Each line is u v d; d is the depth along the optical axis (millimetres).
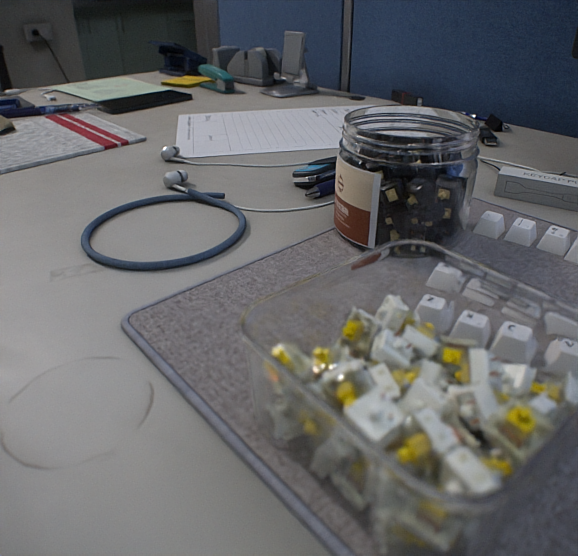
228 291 284
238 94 819
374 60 792
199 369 226
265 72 861
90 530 161
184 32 4828
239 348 239
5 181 463
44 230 366
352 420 145
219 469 182
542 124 625
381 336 195
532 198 399
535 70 607
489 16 627
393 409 145
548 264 306
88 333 255
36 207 405
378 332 199
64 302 281
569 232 319
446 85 710
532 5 583
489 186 434
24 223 377
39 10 2271
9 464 183
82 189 440
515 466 144
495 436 142
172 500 171
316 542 157
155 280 301
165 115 692
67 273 309
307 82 825
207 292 283
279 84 898
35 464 184
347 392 161
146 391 218
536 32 590
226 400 209
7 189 444
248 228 363
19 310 274
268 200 410
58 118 673
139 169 486
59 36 2375
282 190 430
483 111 680
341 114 678
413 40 725
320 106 728
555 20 569
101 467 183
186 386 216
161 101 749
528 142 556
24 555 153
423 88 741
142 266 309
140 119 673
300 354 174
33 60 2340
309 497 168
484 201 395
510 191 406
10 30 2224
